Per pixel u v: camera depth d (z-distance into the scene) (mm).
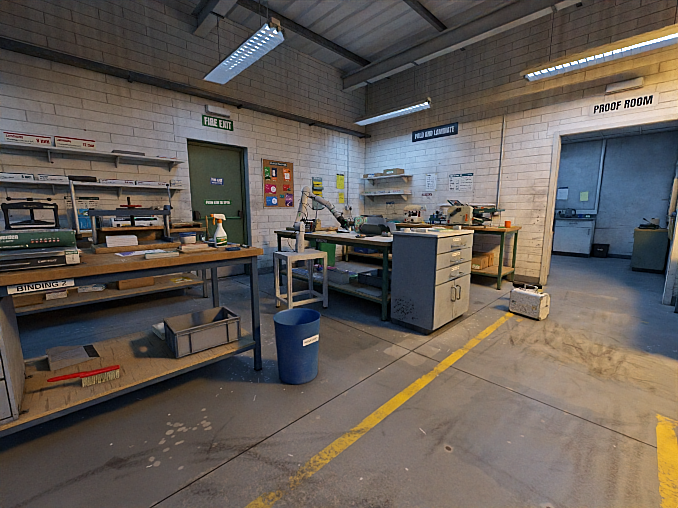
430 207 5467
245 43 2912
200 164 4291
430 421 1546
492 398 1734
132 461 1293
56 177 2972
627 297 3718
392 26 4361
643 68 3361
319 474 1236
